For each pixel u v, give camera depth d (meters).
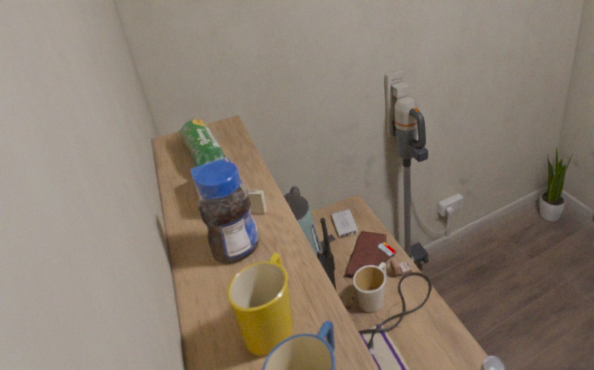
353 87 1.745
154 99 1.367
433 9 1.803
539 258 2.375
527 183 2.703
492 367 0.875
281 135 1.657
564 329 2.006
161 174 0.958
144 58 1.307
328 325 0.539
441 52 1.917
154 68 1.333
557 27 2.270
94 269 0.298
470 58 2.024
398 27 1.746
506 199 2.648
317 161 1.793
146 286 0.467
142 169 0.731
